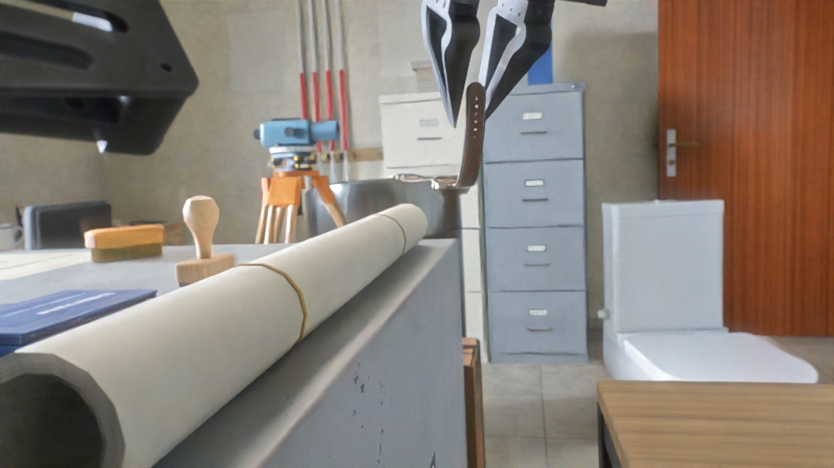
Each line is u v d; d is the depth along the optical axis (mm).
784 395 422
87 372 174
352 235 470
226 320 247
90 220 2553
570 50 3384
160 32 151
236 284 279
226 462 216
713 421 385
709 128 3179
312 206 1873
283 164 3677
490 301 2987
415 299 502
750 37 3095
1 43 141
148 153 156
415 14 3503
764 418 387
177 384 203
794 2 3041
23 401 197
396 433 418
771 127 3121
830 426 374
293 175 1534
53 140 3562
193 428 225
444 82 406
